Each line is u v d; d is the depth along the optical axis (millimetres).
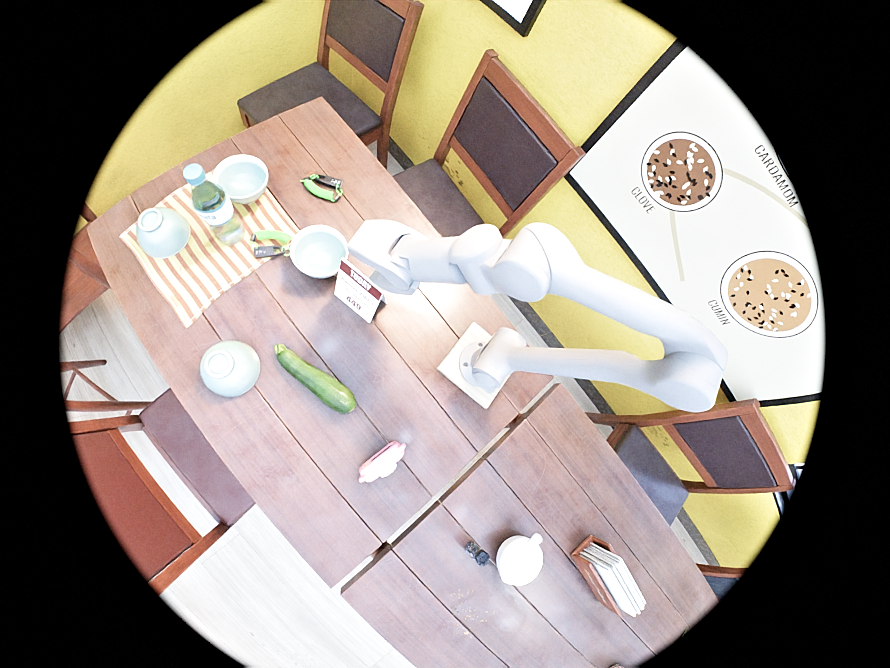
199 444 843
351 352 707
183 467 819
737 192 663
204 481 826
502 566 643
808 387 743
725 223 728
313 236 695
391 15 897
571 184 1009
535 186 995
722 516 1382
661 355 1170
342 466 656
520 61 884
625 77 711
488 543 694
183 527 700
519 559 652
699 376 324
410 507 671
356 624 1219
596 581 673
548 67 838
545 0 697
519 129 923
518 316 1699
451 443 720
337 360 697
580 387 1704
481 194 1393
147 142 1069
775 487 901
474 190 1411
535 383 802
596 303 340
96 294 967
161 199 666
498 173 1067
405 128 1490
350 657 1179
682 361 339
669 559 797
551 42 782
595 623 711
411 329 752
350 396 643
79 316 1172
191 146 1250
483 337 777
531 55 848
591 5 636
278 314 685
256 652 1088
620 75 716
